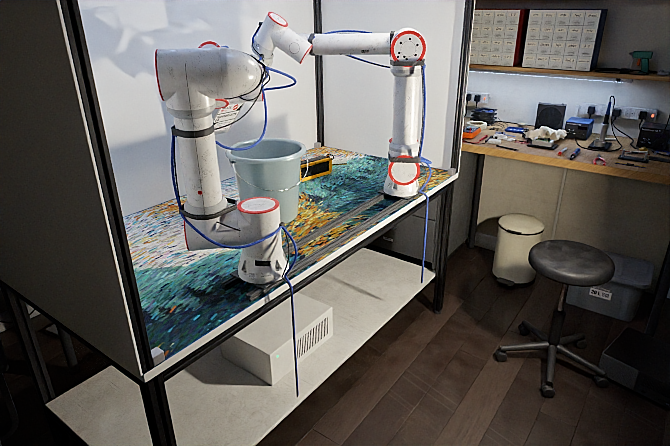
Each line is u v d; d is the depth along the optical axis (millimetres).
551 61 2523
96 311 1111
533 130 2743
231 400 1761
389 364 2265
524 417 1971
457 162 2281
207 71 1100
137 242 1686
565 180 2857
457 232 3117
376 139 2536
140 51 1782
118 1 1676
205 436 1617
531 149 2404
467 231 3276
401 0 2202
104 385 1836
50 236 1126
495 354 2294
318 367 1913
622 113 2541
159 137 1930
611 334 2447
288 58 2404
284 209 1765
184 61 1092
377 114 2481
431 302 2721
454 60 2150
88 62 834
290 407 1727
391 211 1890
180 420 1680
